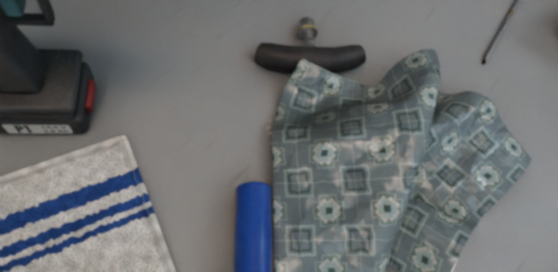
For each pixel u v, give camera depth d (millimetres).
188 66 424
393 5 498
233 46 442
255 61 439
